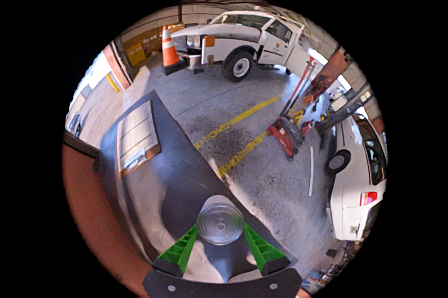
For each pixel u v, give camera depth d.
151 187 0.224
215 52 0.790
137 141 0.250
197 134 1.242
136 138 0.252
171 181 0.238
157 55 2.580
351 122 0.860
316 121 1.783
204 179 0.251
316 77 2.698
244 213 0.236
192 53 0.793
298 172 1.265
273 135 1.342
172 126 0.284
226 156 1.201
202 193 0.241
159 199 0.219
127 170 0.216
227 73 1.323
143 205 0.203
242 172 1.167
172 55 0.648
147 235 0.174
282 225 1.009
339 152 1.139
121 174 0.210
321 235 0.934
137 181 0.220
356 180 0.410
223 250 0.196
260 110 1.511
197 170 0.256
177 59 0.758
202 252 0.187
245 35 0.602
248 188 1.120
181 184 0.240
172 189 0.233
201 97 1.453
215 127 1.301
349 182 0.543
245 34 0.581
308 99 1.839
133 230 0.165
